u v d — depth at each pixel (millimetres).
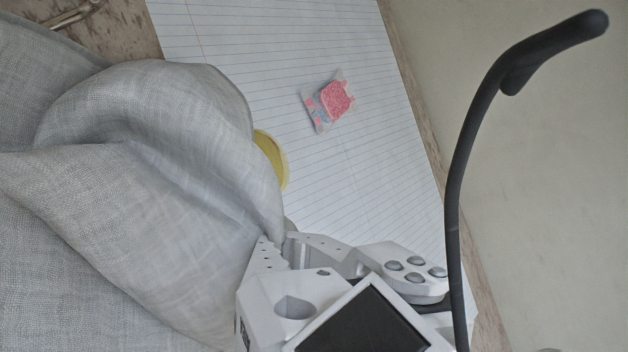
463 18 516
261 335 136
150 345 233
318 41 418
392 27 535
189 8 314
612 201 492
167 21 298
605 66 461
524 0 481
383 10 528
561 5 465
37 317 190
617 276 511
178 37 302
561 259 536
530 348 587
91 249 188
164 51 291
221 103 256
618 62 455
